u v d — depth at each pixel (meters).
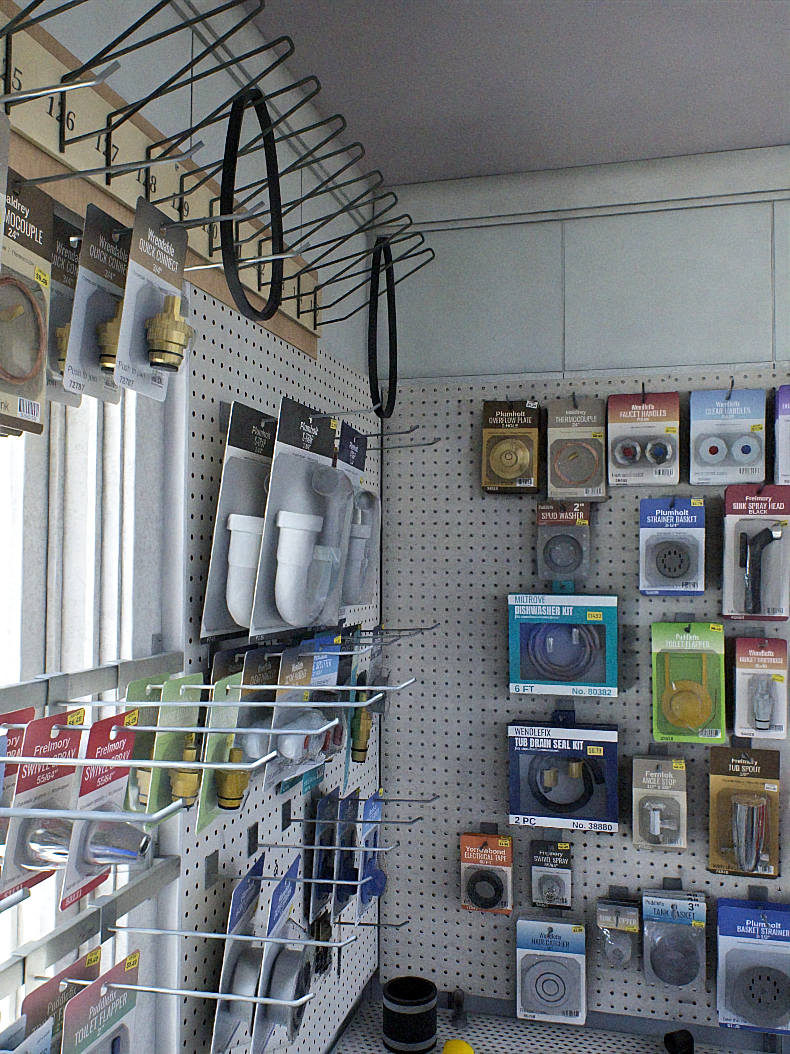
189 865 1.106
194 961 1.118
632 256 1.849
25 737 0.677
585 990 1.755
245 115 1.376
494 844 1.787
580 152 1.808
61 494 1.053
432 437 1.899
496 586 1.897
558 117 1.664
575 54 1.455
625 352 1.845
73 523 1.053
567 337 1.877
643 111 1.640
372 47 1.438
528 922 1.762
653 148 1.788
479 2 1.320
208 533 1.159
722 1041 1.751
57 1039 0.801
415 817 1.877
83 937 0.884
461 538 1.875
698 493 1.759
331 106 1.628
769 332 1.776
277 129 1.496
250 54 0.878
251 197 1.045
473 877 1.782
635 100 1.601
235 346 1.240
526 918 1.784
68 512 1.055
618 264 1.856
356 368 1.911
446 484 1.887
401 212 1.964
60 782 0.732
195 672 1.124
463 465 1.880
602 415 1.773
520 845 1.820
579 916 1.785
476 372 1.923
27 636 1.014
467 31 1.393
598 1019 1.811
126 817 0.436
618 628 1.787
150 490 1.074
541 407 1.843
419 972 1.862
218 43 0.807
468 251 1.938
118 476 1.040
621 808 1.773
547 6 1.329
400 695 1.895
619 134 1.730
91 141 0.896
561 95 1.585
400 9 1.338
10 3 0.794
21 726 0.718
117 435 1.043
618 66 1.490
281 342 1.400
